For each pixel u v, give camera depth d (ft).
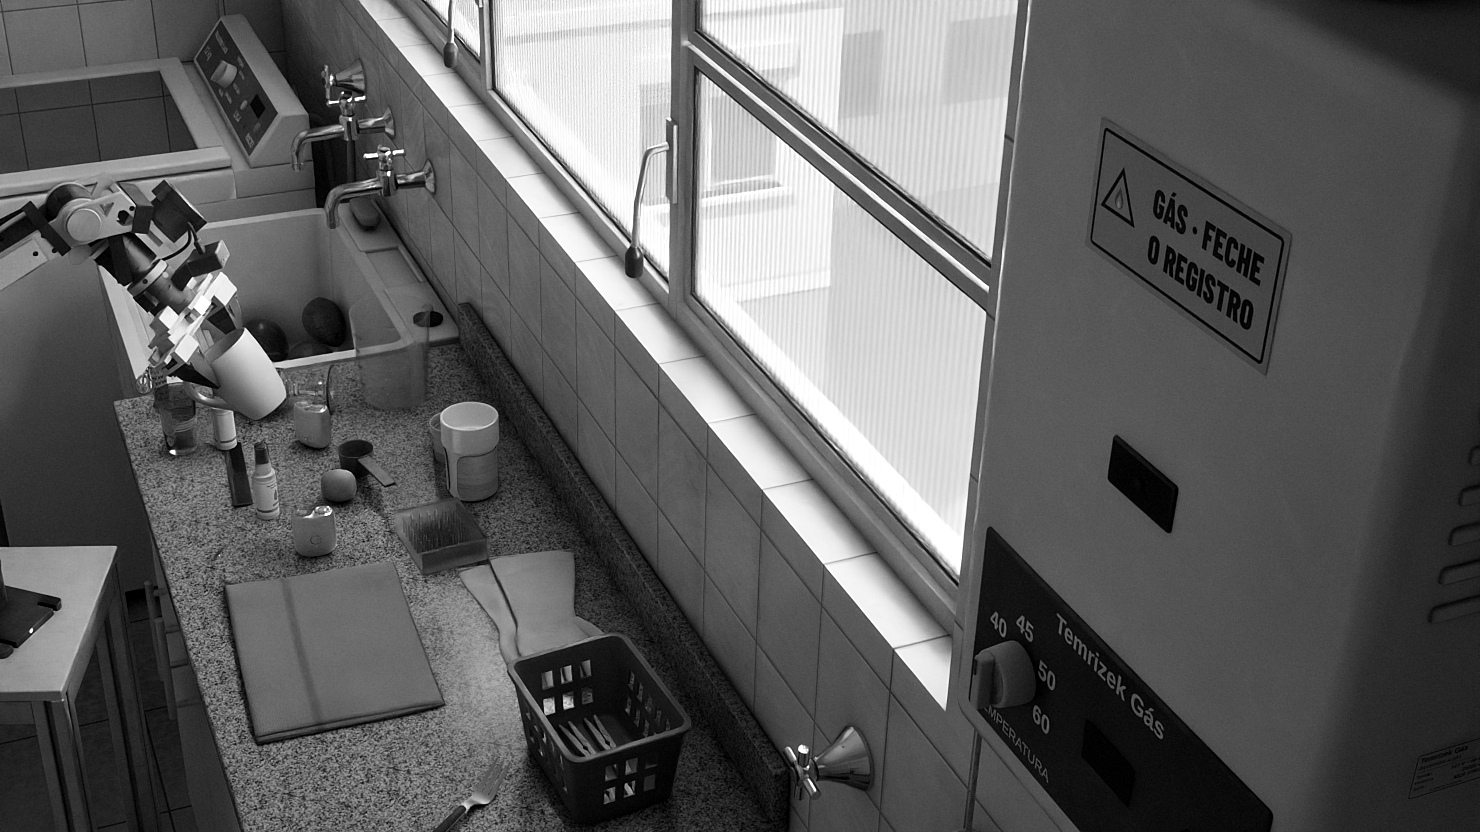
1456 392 2.755
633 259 7.557
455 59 9.655
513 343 9.422
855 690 6.225
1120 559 3.533
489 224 9.444
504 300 9.436
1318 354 2.908
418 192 10.746
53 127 12.904
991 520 3.971
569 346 8.540
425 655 7.779
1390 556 2.883
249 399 8.094
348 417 9.459
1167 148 3.172
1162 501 3.356
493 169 9.196
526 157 9.254
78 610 8.303
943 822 5.779
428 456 9.154
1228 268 3.074
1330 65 2.780
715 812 7.017
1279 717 3.164
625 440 8.025
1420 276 2.680
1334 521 2.943
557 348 8.723
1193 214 3.135
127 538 12.674
